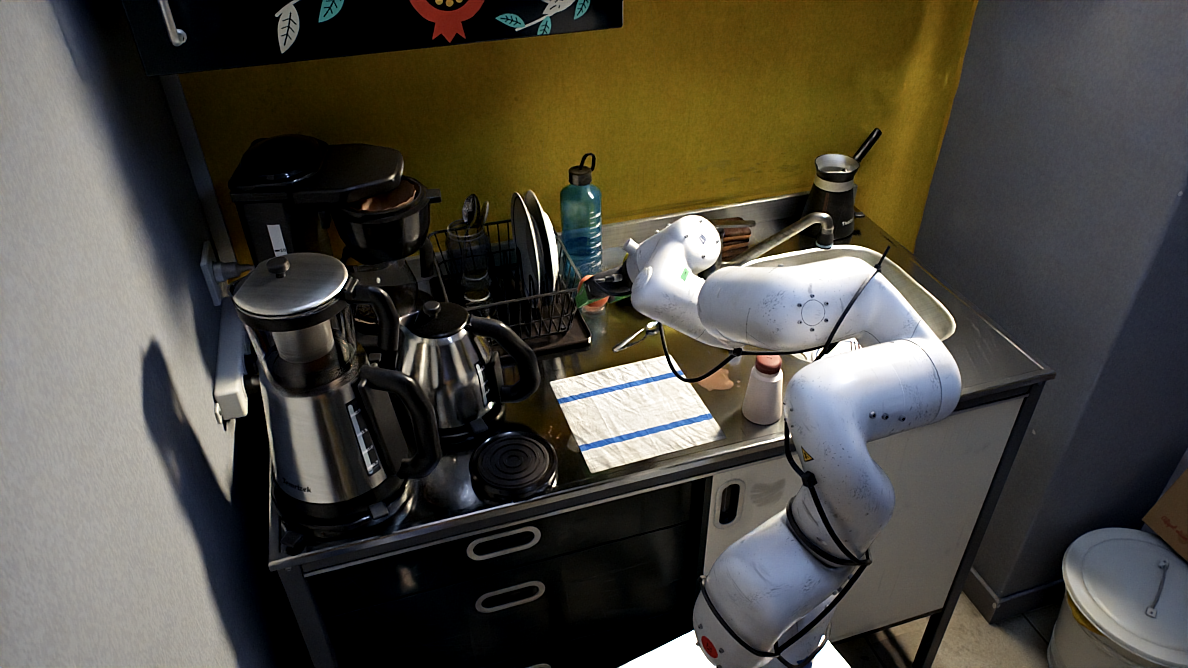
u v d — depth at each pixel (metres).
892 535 1.530
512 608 1.339
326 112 1.423
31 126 0.752
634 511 1.295
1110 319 1.520
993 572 1.978
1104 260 1.508
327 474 1.062
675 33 1.537
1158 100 1.349
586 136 1.600
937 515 1.539
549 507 1.193
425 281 1.625
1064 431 1.678
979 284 1.838
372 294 0.976
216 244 1.478
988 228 1.778
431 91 1.458
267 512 1.492
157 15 0.940
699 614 0.886
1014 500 1.860
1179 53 1.300
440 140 1.514
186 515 0.995
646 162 1.674
